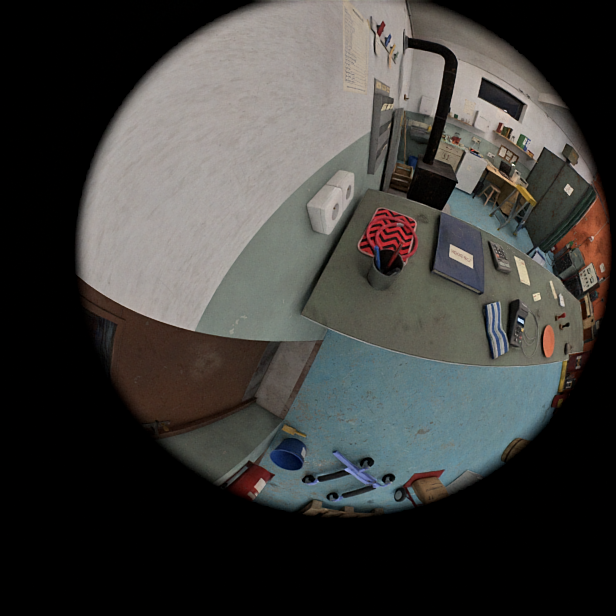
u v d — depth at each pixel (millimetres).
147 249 56
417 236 514
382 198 631
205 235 117
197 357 330
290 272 326
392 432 616
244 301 203
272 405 764
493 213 1943
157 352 161
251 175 148
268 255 236
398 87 709
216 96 55
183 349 271
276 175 188
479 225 1858
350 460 440
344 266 453
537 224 1269
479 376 771
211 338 414
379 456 452
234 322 186
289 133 169
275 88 102
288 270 315
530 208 1192
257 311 242
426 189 1399
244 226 168
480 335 304
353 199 622
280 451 425
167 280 79
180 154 60
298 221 291
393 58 332
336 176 354
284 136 164
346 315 374
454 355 288
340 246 493
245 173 139
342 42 104
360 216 568
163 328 207
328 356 1055
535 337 223
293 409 765
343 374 968
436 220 562
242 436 306
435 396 769
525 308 267
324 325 361
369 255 469
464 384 769
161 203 61
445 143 1867
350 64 171
